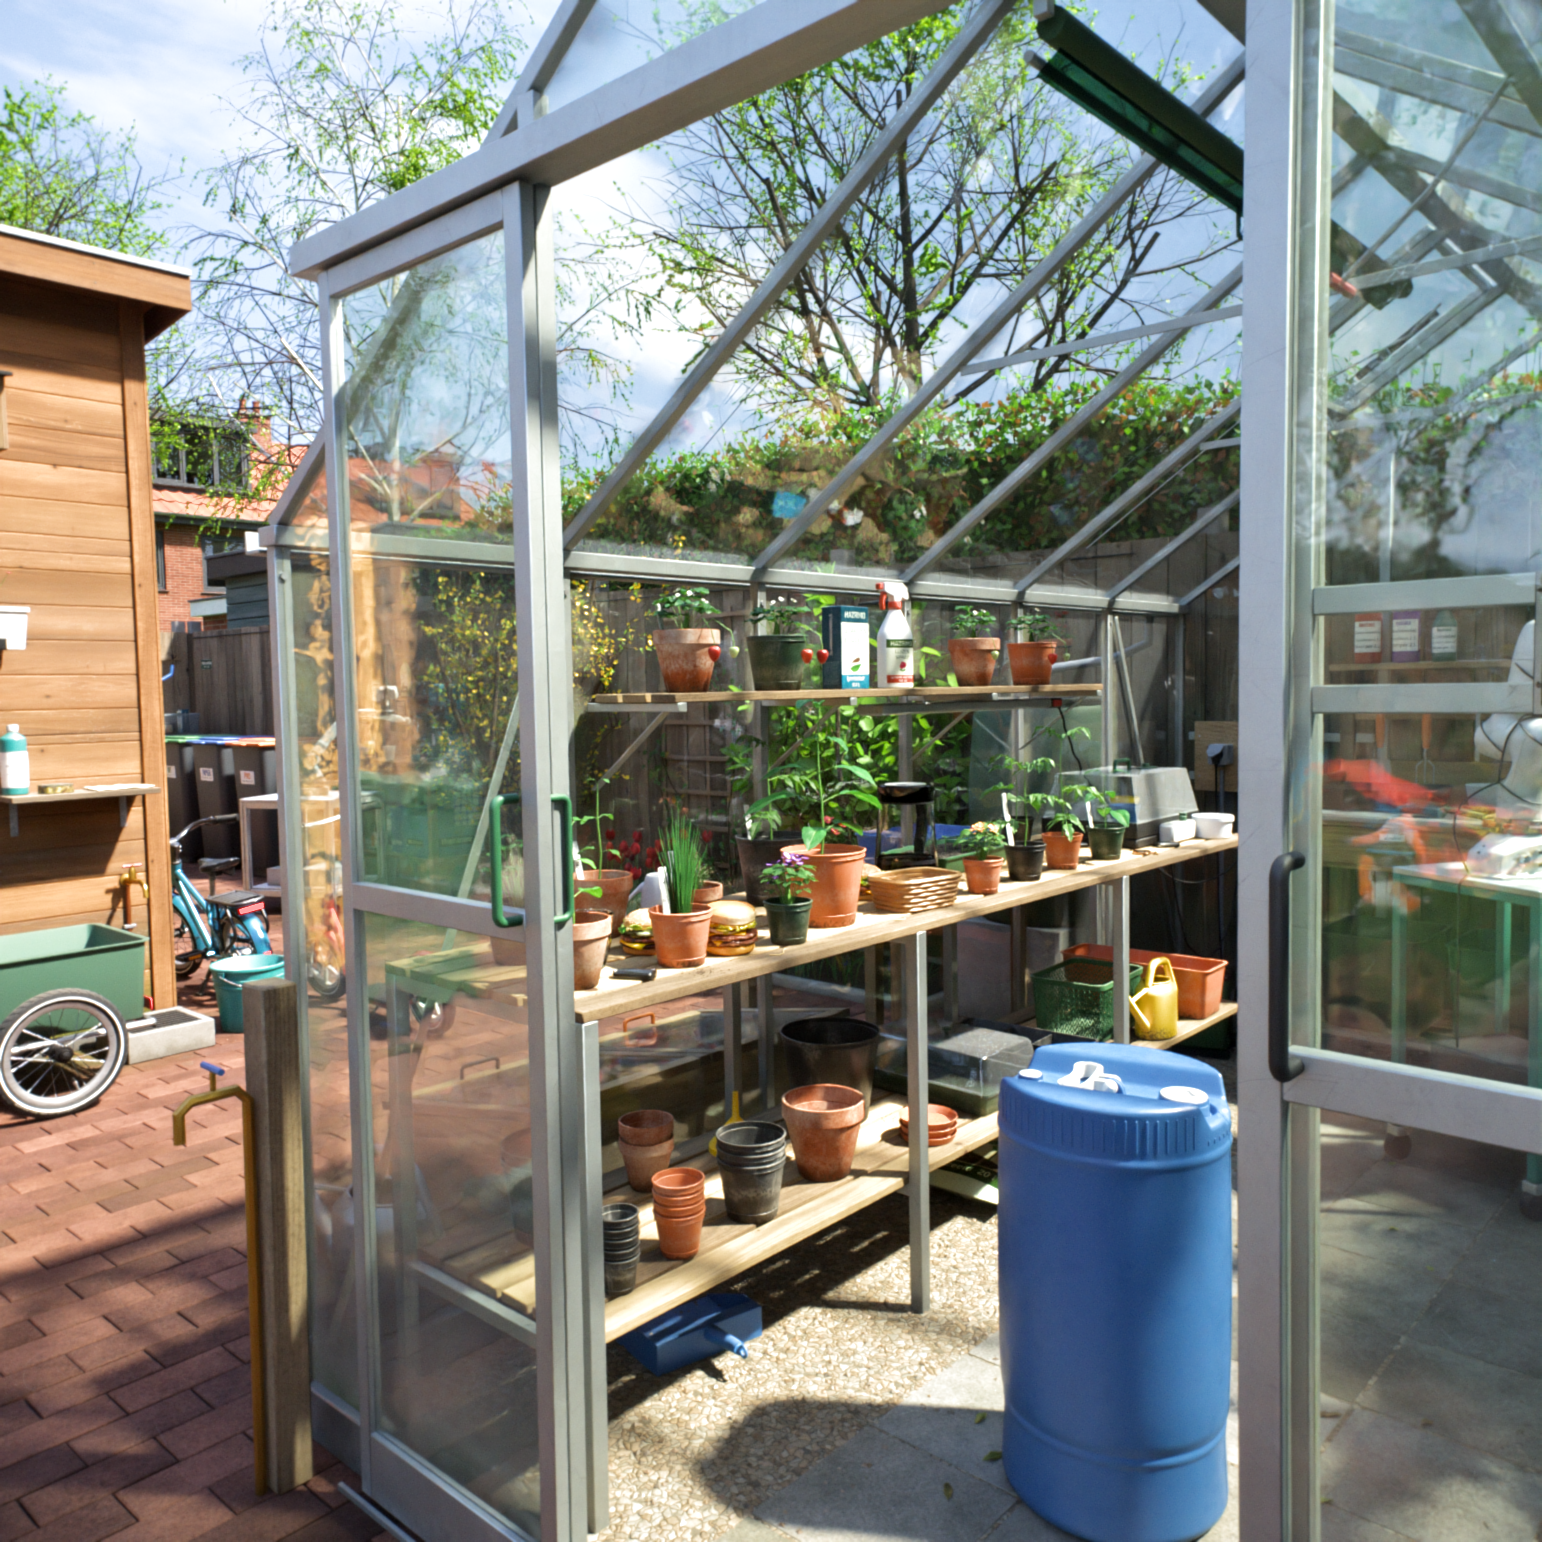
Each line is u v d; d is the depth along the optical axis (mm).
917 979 2489
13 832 4378
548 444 1597
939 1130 2730
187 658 10752
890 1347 2406
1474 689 895
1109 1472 1829
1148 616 4673
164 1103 3935
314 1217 2170
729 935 2210
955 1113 2743
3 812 4357
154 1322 2567
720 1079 3069
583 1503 1691
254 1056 1978
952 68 1853
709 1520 1921
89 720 4553
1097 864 3248
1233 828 4706
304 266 1868
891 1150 2668
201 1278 2751
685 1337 2351
